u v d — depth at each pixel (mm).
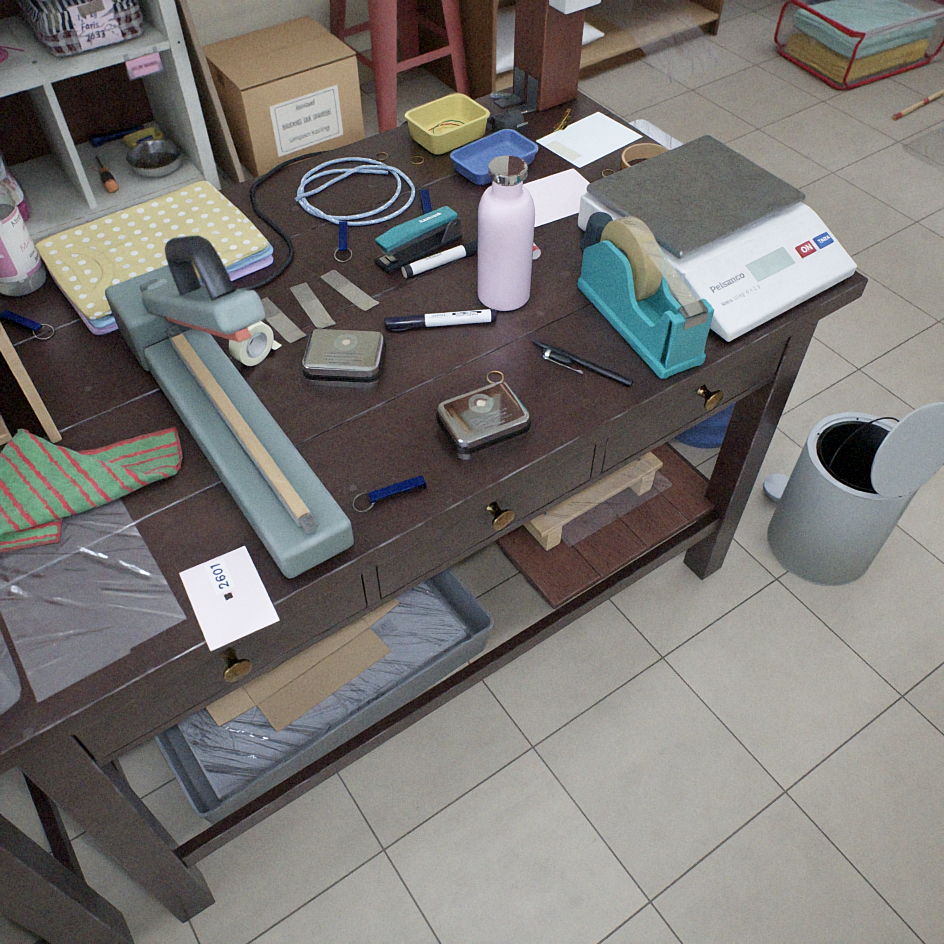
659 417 1179
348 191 1333
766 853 1417
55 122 2208
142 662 842
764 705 1576
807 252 1168
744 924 1352
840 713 1566
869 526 1576
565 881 1392
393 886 1389
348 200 1319
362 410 1048
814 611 1696
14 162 2506
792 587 1730
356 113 2651
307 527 861
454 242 1252
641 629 1673
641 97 2924
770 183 1211
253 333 1064
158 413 1046
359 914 1364
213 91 2343
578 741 1536
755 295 1129
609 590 1503
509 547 1532
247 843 1431
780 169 2651
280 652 1012
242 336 736
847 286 1187
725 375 1212
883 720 1557
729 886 1386
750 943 1335
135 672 835
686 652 1643
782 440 1971
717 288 1120
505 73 2876
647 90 2953
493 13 2596
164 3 2121
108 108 2559
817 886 1386
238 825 1258
